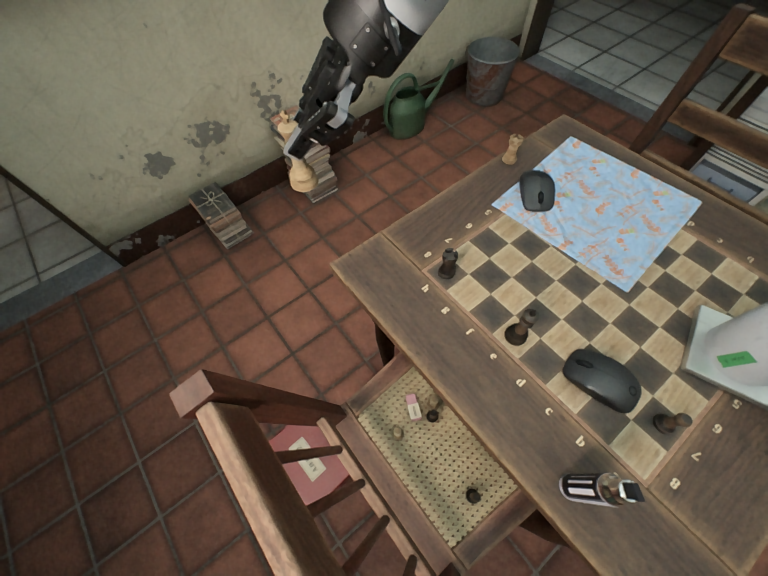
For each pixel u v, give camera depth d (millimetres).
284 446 1075
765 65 652
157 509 1081
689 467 441
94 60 1035
